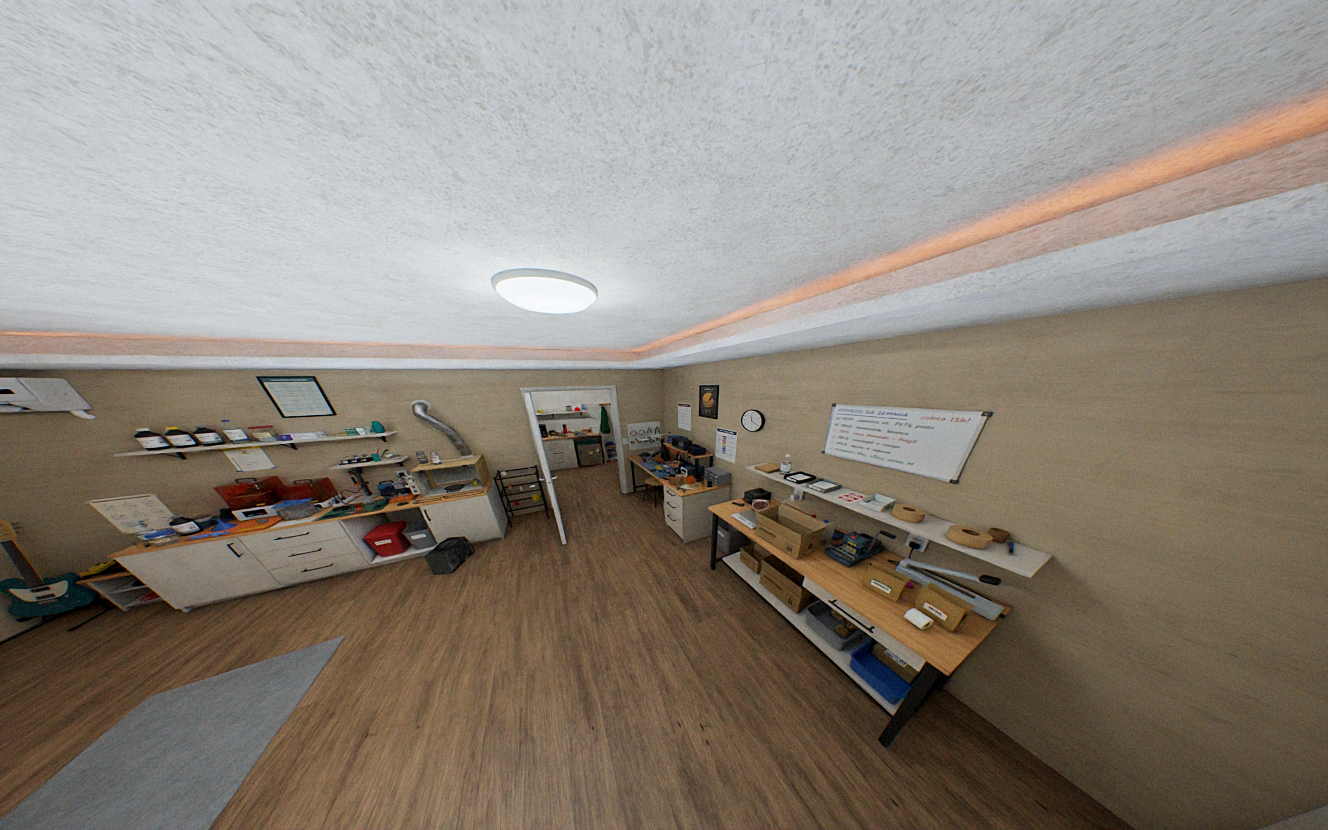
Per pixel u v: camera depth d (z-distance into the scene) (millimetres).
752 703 1356
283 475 2368
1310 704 675
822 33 266
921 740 1201
